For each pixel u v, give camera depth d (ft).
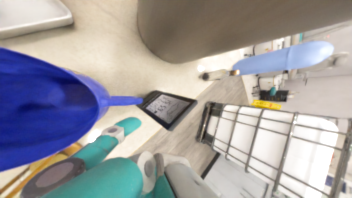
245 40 0.348
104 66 0.513
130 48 0.569
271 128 2.815
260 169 2.815
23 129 0.295
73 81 0.435
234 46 0.403
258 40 0.348
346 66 8.148
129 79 0.592
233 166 5.529
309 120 2.340
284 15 0.230
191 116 4.626
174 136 4.198
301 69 8.895
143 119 0.686
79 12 0.431
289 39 6.966
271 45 6.480
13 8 0.334
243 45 0.394
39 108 0.380
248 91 8.368
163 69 0.713
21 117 0.321
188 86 0.885
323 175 2.105
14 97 0.322
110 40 0.510
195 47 0.441
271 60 4.530
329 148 2.100
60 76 0.381
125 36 0.545
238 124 3.574
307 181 2.167
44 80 0.368
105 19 0.485
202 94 4.835
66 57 0.431
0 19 0.324
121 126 0.253
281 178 2.456
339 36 7.203
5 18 0.329
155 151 3.748
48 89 0.403
